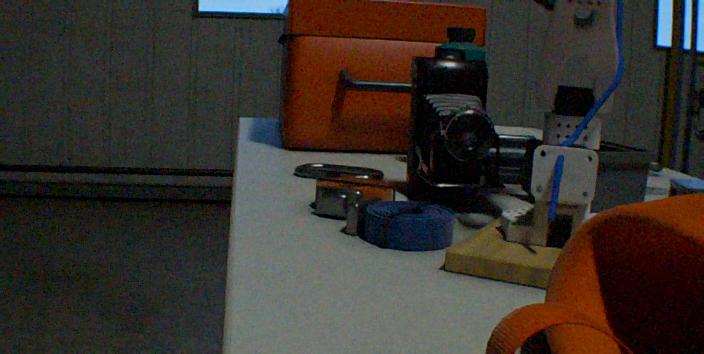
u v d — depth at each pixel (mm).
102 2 4539
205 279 3234
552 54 577
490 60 4987
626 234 347
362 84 1080
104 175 4744
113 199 4749
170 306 2855
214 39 4698
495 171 748
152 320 2686
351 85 1080
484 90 813
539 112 5115
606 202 731
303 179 891
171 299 2938
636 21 5097
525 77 5053
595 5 540
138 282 3119
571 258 372
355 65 1118
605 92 573
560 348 328
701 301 335
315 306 446
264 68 4781
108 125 4689
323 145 1135
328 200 682
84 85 4621
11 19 4458
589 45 563
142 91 4689
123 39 4607
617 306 347
